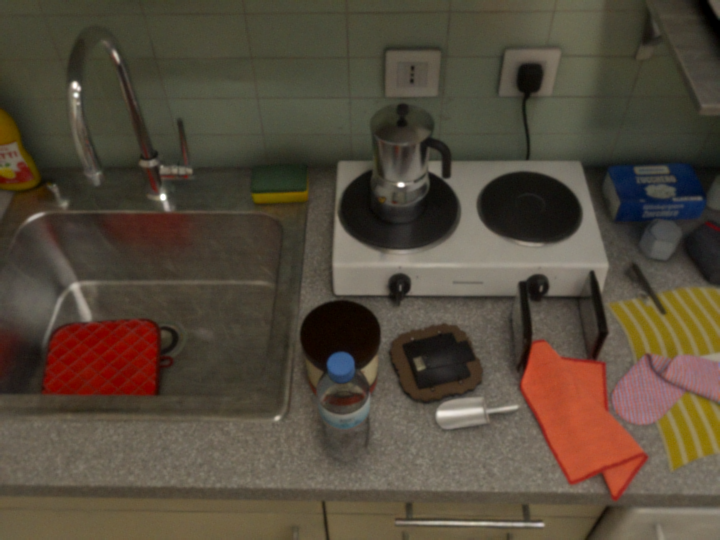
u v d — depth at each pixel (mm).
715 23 780
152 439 933
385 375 987
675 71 1099
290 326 1040
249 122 1195
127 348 1211
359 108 1168
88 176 936
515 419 939
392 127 957
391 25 1051
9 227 1186
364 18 1044
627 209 1135
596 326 954
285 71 1117
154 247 1263
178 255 1276
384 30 1058
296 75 1122
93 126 1210
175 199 1221
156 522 1095
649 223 1162
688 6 804
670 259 1111
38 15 1053
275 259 1262
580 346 1011
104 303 1296
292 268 1113
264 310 1278
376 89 1138
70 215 1213
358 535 1117
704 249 1086
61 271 1293
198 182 1247
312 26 1056
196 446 925
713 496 872
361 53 1089
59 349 1199
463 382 963
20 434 942
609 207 1179
